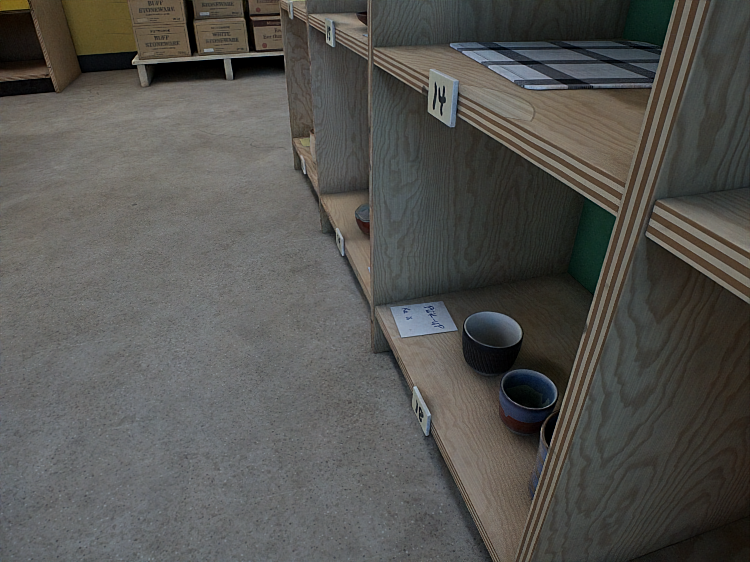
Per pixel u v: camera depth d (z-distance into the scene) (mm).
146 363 817
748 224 194
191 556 551
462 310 768
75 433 695
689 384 307
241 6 2699
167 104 2267
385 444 680
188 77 2782
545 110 337
